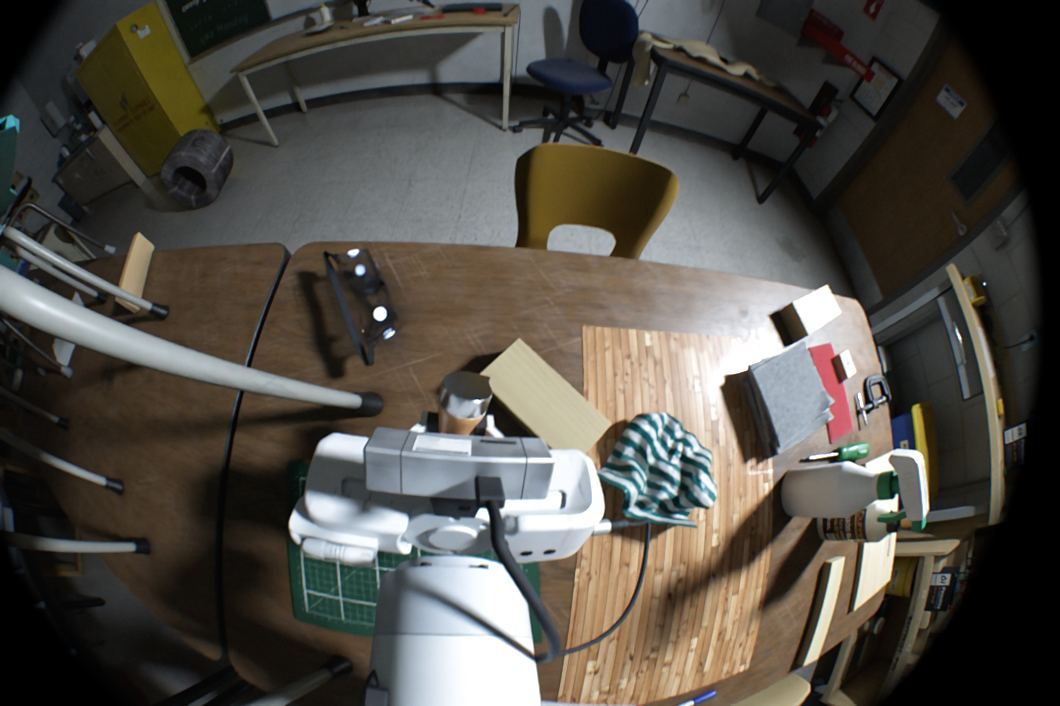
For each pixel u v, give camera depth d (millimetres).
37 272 502
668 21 1129
